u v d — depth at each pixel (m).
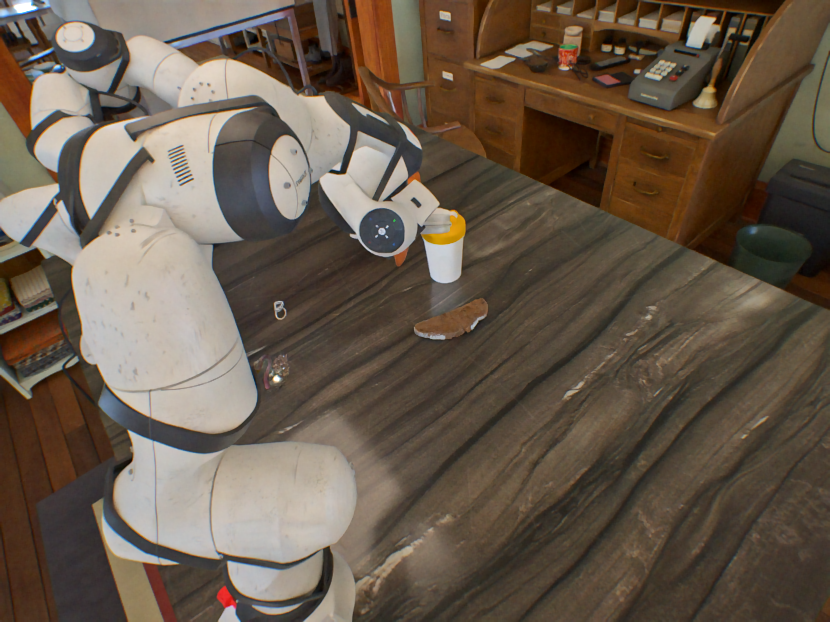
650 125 1.851
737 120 1.738
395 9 2.689
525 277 1.209
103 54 0.997
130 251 0.350
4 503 1.770
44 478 1.825
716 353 0.992
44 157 0.981
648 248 1.243
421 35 2.722
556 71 2.204
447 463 0.878
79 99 1.028
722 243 2.394
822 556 0.721
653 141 1.874
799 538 0.740
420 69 2.994
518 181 1.528
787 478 0.804
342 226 0.792
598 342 1.041
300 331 1.151
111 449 1.885
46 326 2.107
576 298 1.141
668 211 1.971
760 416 0.885
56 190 0.952
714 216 2.228
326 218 1.483
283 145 0.389
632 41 2.334
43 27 6.503
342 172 0.626
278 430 0.962
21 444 1.945
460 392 0.984
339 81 4.264
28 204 0.941
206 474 0.478
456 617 0.707
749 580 0.707
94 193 0.395
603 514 0.789
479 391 0.982
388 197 0.848
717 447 0.851
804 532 0.745
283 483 0.469
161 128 0.389
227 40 5.350
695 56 1.812
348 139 0.602
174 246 0.368
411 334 1.110
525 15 2.466
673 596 0.701
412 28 2.817
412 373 1.030
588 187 2.857
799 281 2.166
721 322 1.048
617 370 0.986
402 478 0.866
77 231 0.403
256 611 0.613
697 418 0.894
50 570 1.581
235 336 0.423
